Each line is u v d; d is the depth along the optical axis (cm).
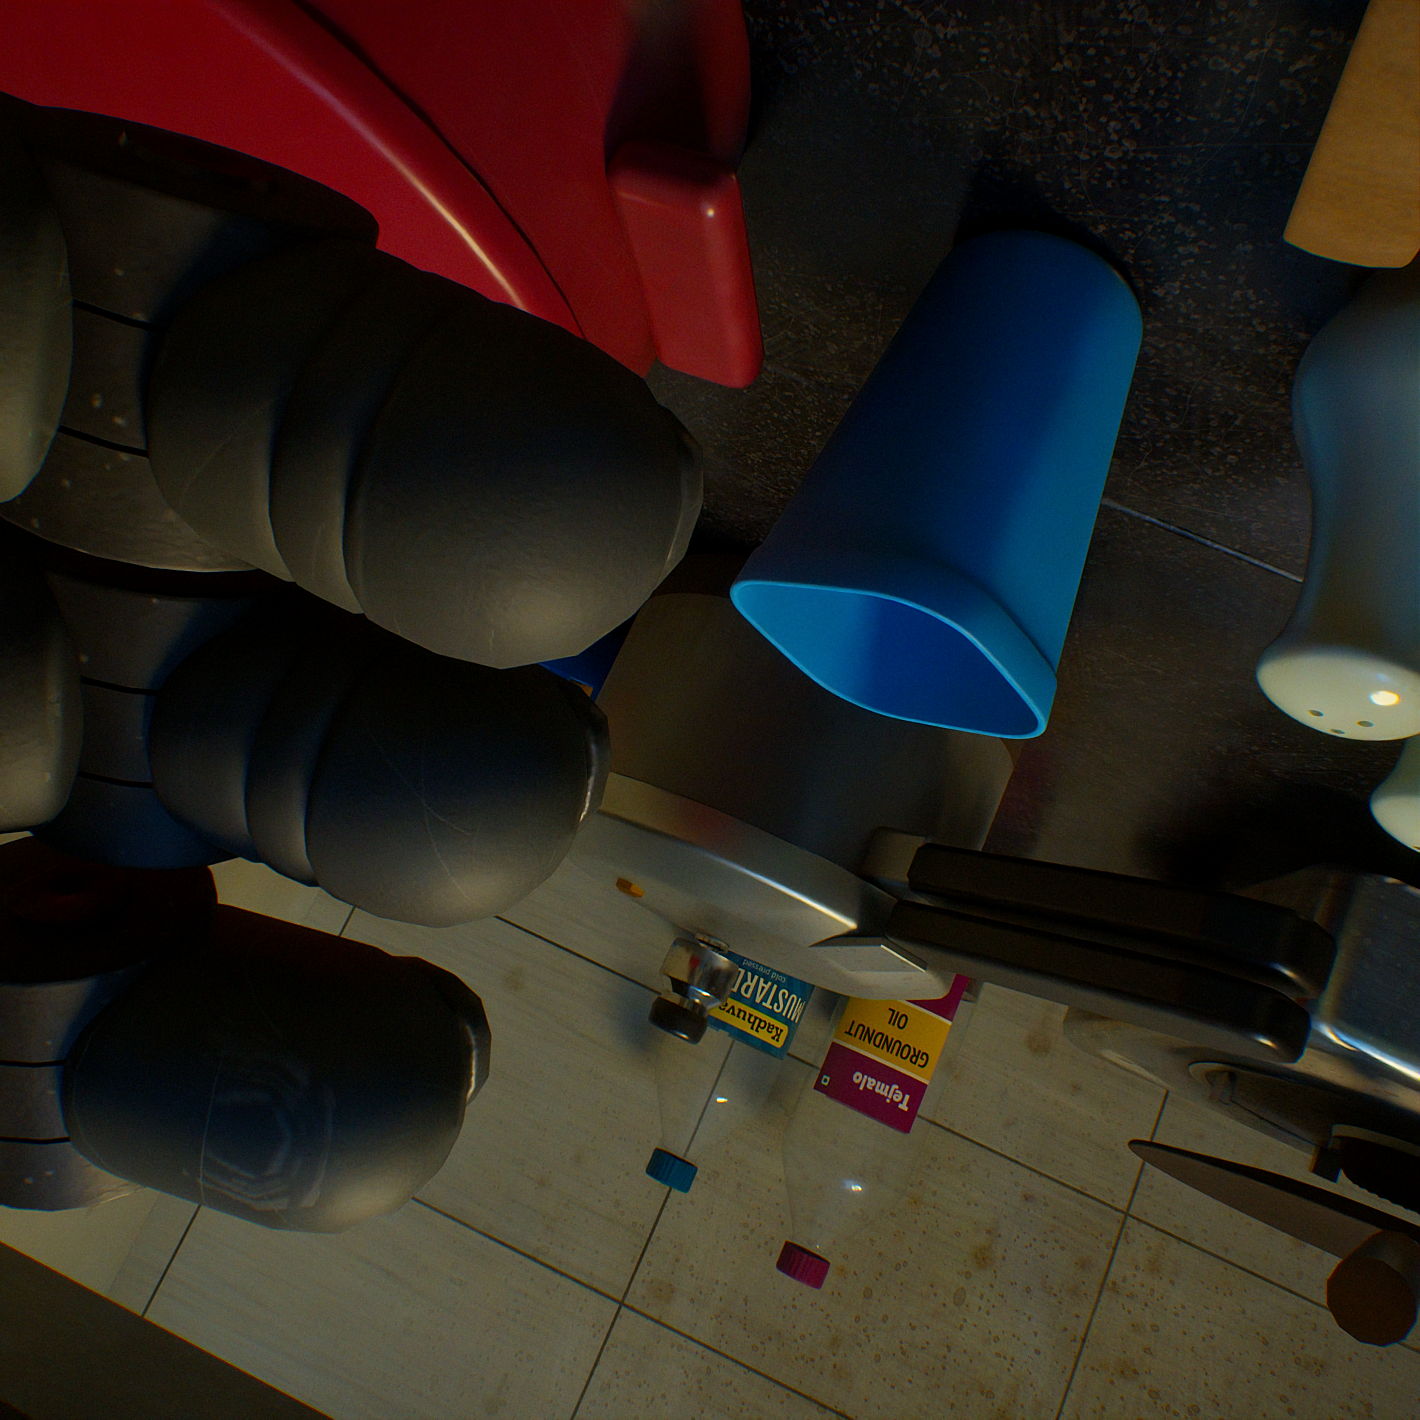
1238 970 36.2
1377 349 23.4
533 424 5.5
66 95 19.5
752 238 33.2
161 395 5.8
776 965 55.3
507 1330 88.2
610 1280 89.0
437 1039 8.2
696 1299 88.6
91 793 7.7
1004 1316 88.1
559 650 6.1
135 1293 89.1
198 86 18.8
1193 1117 91.5
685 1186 83.1
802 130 28.7
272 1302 88.8
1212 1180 66.4
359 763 7.1
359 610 6.4
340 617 7.6
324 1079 7.6
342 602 6.2
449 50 19.6
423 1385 87.3
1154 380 31.3
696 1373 87.3
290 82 18.3
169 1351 58.5
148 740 7.6
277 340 5.7
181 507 6.1
